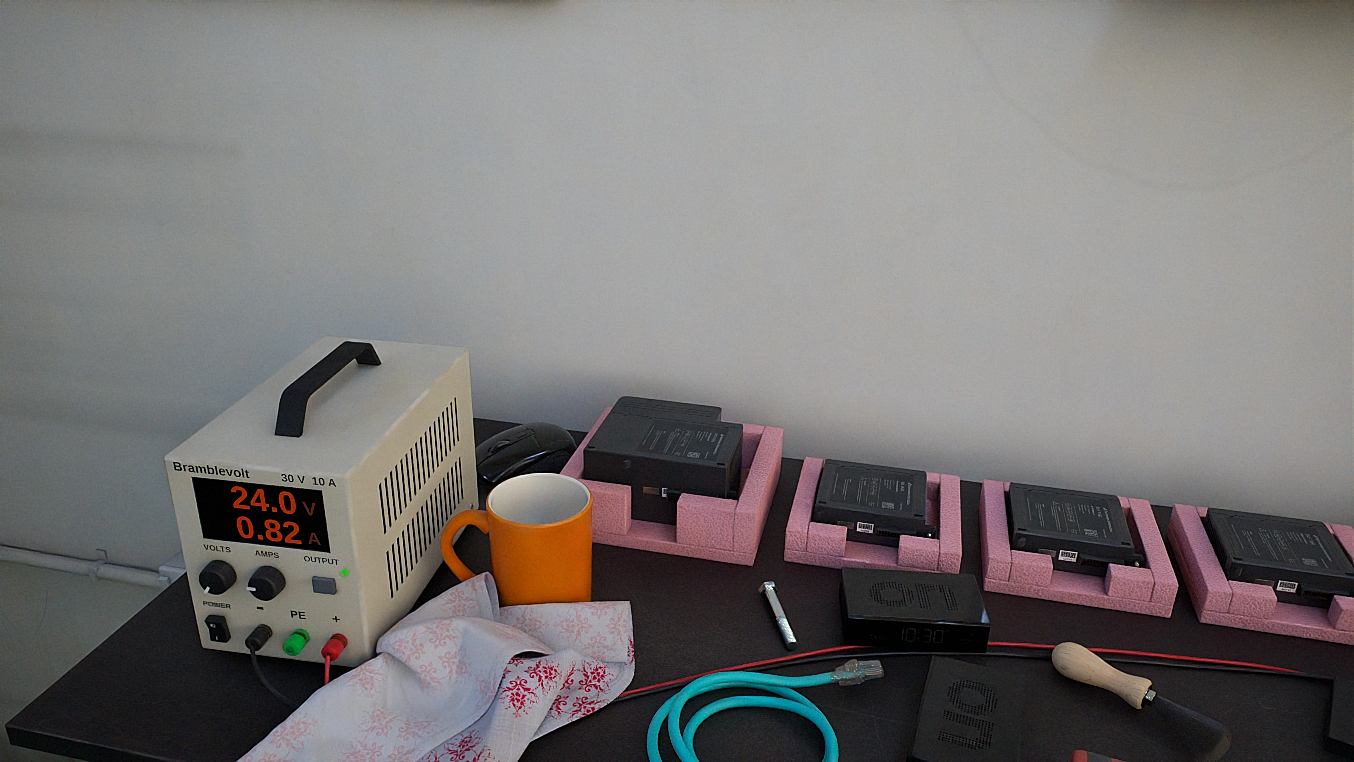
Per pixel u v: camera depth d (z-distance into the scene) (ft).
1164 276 2.989
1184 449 3.176
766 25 2.967
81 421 4.162
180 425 4.052
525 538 2.431
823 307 3.261
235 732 2.214
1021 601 2.717
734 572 2.807
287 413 2.321
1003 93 2.895
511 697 2.186
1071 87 2.849
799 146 3.081
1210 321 3.010
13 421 4.247
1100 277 3.032
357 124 3.378
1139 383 3.128
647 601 2.678
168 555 4.346
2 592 4.676
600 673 2.347
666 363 3.464
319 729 2.177
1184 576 2.816
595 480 2.945
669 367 3.467
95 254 3.822
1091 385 3.164
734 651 2.501
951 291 3.148
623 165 3.228
